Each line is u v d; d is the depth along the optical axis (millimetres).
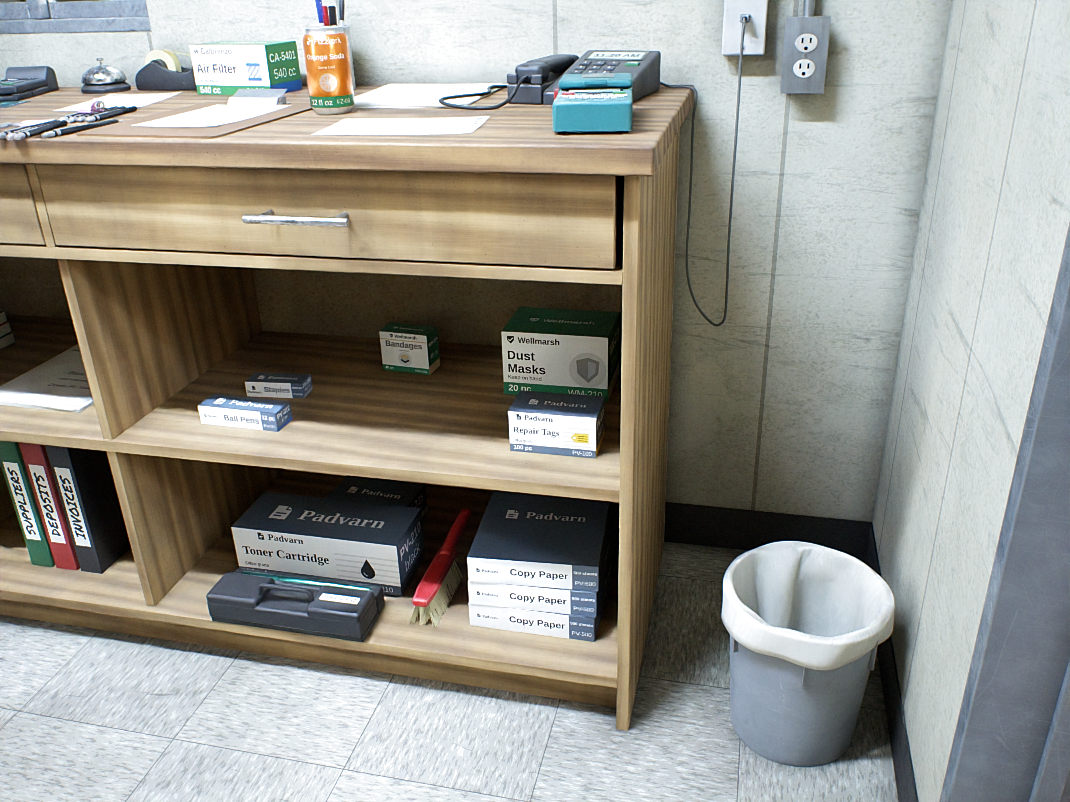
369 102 1478
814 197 1634
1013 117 1041
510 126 1242
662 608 1802
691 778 1425
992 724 1030
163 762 1484
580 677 1491
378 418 1574
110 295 1499
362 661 1661
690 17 1557
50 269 2039
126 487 1574
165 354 1653
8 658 1723
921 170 1574
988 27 1194
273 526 1706
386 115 1369
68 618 1800
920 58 1502
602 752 1478
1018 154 1010
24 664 1706
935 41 1487
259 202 1261
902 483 1567
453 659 1539
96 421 1595
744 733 1476
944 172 1410
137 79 1757
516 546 1555
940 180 1437
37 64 1878
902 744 1379
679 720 1535
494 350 1837
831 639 1304
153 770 1470
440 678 1634
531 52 1642
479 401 1624
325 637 1587
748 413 1839
